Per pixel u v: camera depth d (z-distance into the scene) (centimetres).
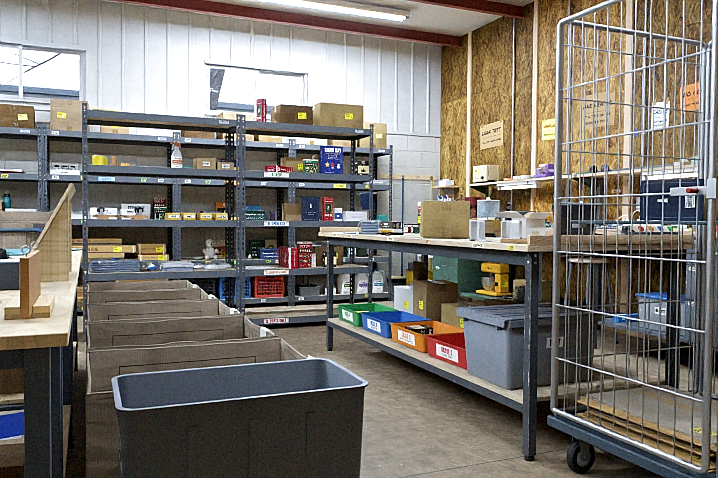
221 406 124.0
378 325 392.5
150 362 201.7
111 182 663.8
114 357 197.5
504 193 696.2
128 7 668.1
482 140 733.5
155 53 680.2
